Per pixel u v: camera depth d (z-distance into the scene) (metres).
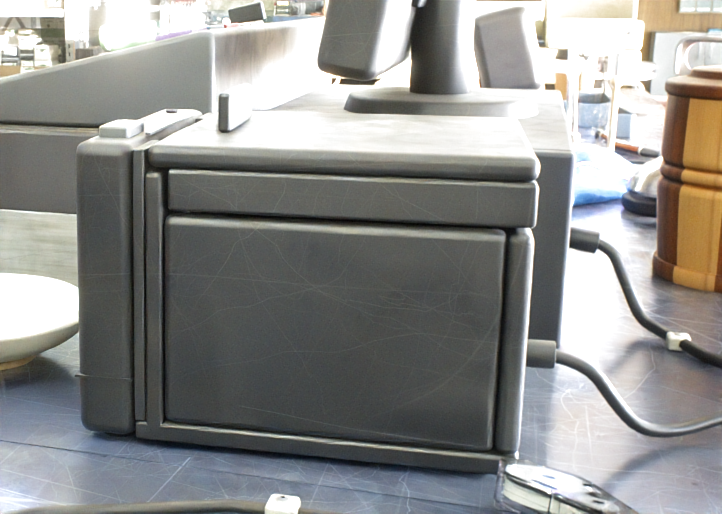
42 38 5.262
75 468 0.458
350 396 0.451
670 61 9.390
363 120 0.535
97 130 0.683
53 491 0.437
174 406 0.472
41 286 0.633
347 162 0.431
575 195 1.008
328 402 0.454
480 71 1.228
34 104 0.700
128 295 0.467
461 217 0.425
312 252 0.442
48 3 5.119
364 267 0.438
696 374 0.571
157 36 0.707
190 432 0.472
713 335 0.636
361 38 0.640
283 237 0.444
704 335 0.636
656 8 9.704
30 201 0.693
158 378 0.471
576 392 0.545
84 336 0.476
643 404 0.529
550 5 2.025
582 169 1.086
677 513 0.418
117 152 0.455
